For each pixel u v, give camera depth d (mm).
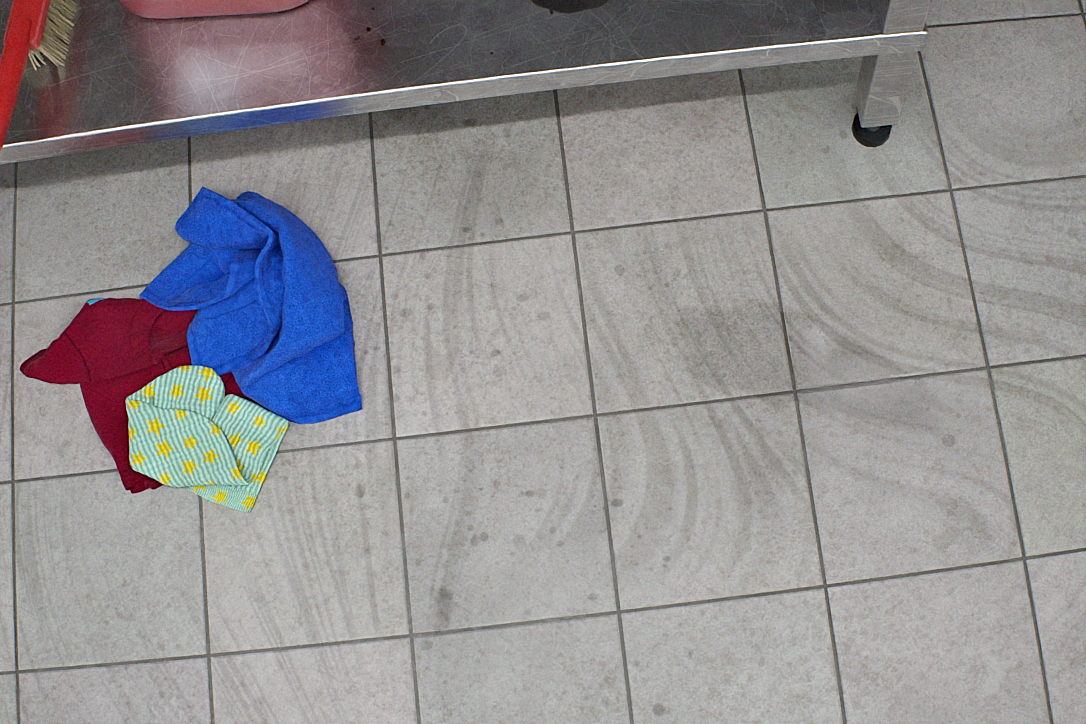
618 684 1596
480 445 1686
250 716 1606
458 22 1583
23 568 1669
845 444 1663
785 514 1643
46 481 1700
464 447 1686
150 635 1639
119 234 1791
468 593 1635
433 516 1664
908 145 1770
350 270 1759
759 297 1721
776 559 1628
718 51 1556
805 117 1788
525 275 1745
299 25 1593
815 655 1593
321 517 1670
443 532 1658
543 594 1630
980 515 1629
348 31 1587
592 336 1718
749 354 1701
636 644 1608
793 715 1575
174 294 1746
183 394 1703
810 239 1740
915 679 1579
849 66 1807
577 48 1565
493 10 1585
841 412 1674
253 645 1630
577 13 1578
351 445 1694
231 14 1595
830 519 1638
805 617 1607
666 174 1775
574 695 1595
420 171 1793
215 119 1571
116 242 1788
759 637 1603
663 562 1634
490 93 1584
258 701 1610
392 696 1605
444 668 1611
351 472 1684
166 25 1603
